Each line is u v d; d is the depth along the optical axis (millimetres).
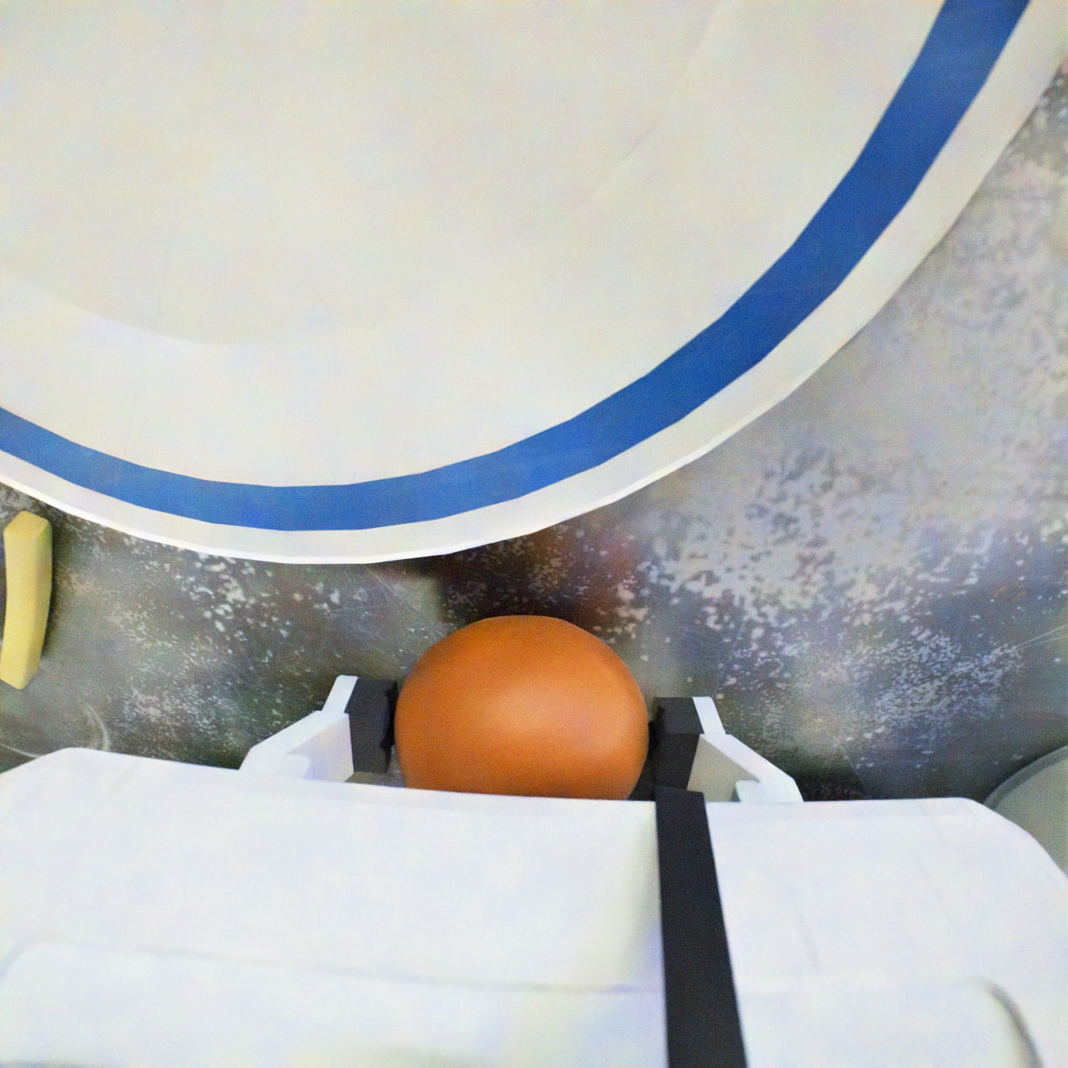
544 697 142
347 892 94
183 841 99
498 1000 83
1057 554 156
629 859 105
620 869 103
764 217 101
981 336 122
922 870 103
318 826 106
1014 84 83
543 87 96
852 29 84
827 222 99
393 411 130
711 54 91
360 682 160
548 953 88
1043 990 83
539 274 115
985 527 153
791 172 97
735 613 175
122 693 219
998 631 175
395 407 130
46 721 238
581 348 119
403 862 101
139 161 104
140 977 79
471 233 112
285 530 144
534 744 138
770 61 89
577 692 145
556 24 90
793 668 188
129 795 106
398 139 102
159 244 114
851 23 83
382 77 96
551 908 95
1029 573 161
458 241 113
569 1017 81
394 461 135
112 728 235
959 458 141
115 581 182
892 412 135
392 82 96
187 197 108
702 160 100
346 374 128
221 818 104
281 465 138
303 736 138
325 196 108
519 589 174
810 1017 82
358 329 124
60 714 233
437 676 150
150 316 123
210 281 119
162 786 109
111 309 122
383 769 155
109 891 88
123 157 104
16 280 118
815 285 105
